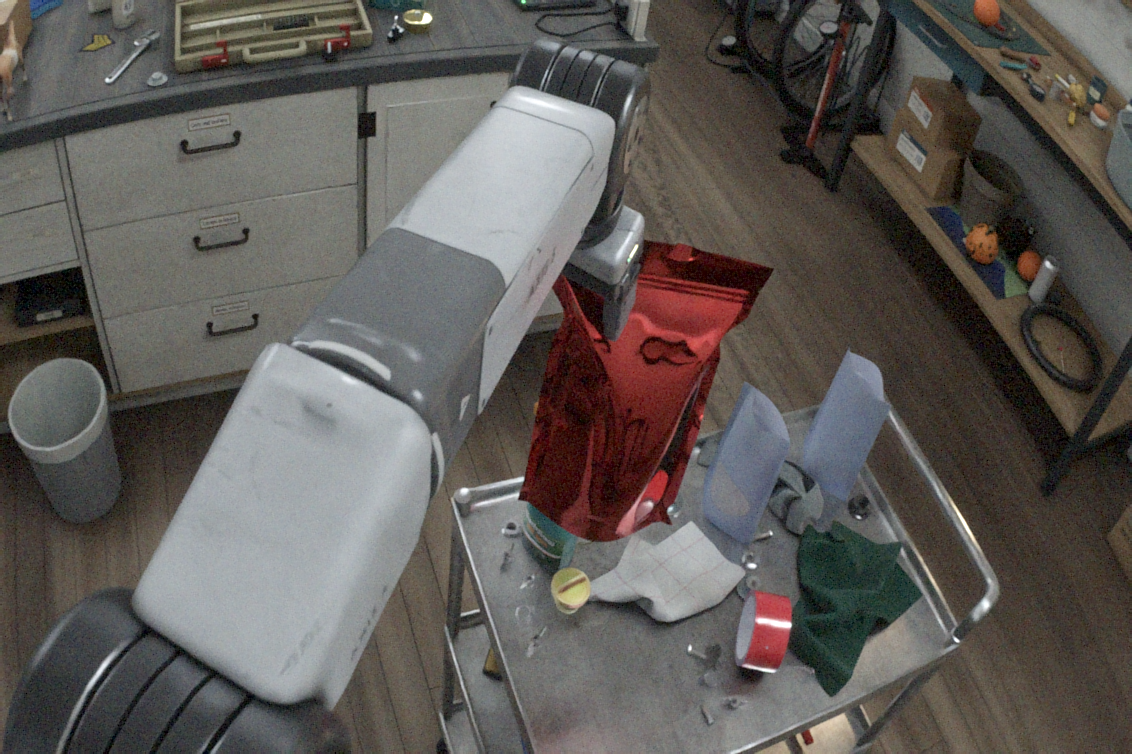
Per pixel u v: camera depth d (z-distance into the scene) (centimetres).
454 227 41.7
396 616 199.8
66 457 182.0
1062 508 246.1
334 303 37.0
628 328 78.8
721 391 259.0
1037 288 272.0
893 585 125.0
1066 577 228.6
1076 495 250.4
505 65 193.1
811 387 265.1
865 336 284.0
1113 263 264.1
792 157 346.2
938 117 291.8
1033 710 198.8
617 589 117.7
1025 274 276.9
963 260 283.6
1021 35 263.9
